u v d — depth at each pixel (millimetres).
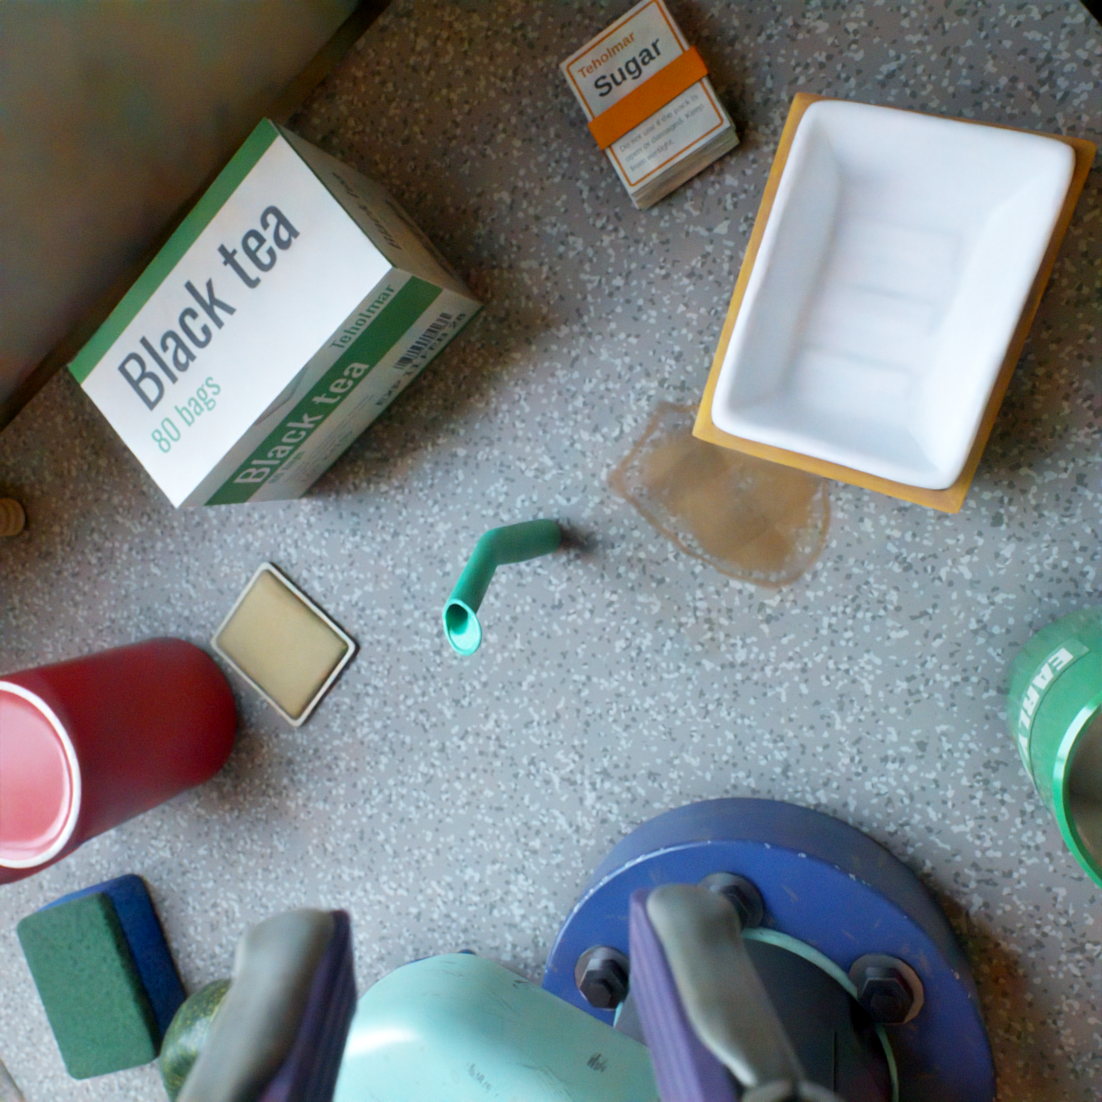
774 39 345
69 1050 470
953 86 329
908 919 318
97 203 400
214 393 338
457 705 415
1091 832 292
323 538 428
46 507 478
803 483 358
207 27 357
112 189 399
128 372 349
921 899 341
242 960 108
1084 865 254
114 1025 459
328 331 321
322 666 430
